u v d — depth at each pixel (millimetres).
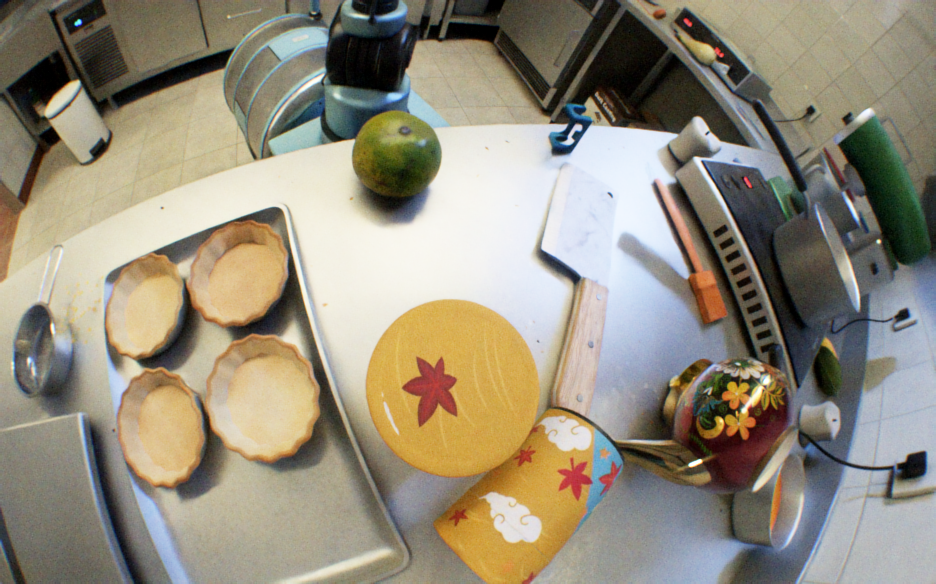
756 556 256
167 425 166
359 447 200
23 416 99
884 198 308
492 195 322
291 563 167
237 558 155
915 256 261
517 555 149
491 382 136
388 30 399
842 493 233
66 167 825
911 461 128
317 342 214
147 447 154
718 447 190
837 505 224
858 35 419
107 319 156
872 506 161
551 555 158
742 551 266
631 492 258
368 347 241
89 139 814
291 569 166
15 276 124
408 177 252
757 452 170
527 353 145
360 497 200
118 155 976
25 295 129
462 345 138
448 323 140
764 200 435
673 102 1579
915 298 383
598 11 1110
